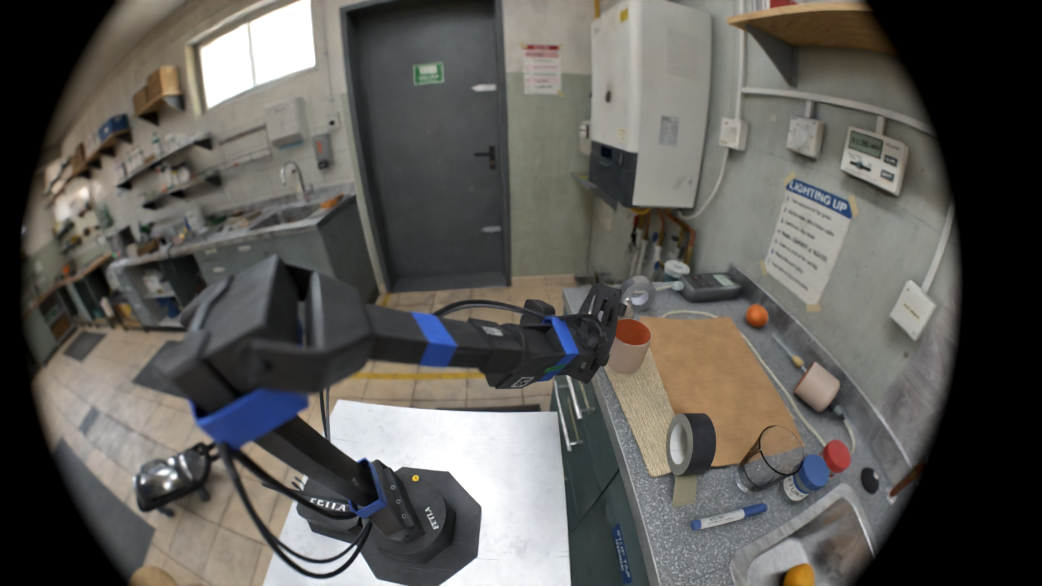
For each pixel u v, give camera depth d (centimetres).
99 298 206.8
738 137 62.0
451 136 200.7
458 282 252.7
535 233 220.9
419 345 19.2
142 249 150.4
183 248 146.5
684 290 72.6
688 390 47.3
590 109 171.8
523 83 163.4
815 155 39.4
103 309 184.2
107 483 63.1
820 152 38.5
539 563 31.9
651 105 75.5
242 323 11.1
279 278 15.7
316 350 12.5
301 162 182.3
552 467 45.8
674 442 37.4
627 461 38.5
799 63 35.4
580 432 66.0
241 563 66.3
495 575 30.8
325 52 141.5
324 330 14.0
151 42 97.4
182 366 8.9
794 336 51.3
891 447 18.3
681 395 46.7
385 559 31.7
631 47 67.7
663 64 67.9
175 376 8.7
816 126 36.1
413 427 54.0
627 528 35.2
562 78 161.1
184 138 143.2
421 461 47.7
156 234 196.2
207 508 82.5
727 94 64.3
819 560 18.6
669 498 32.0
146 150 151.0
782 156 50.6
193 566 55.0
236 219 177.9
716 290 68.4
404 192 222.2
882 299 26.9
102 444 82.6
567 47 149.5
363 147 184.8
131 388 133.3
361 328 15.9
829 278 41.3
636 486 34.8
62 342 155.3
